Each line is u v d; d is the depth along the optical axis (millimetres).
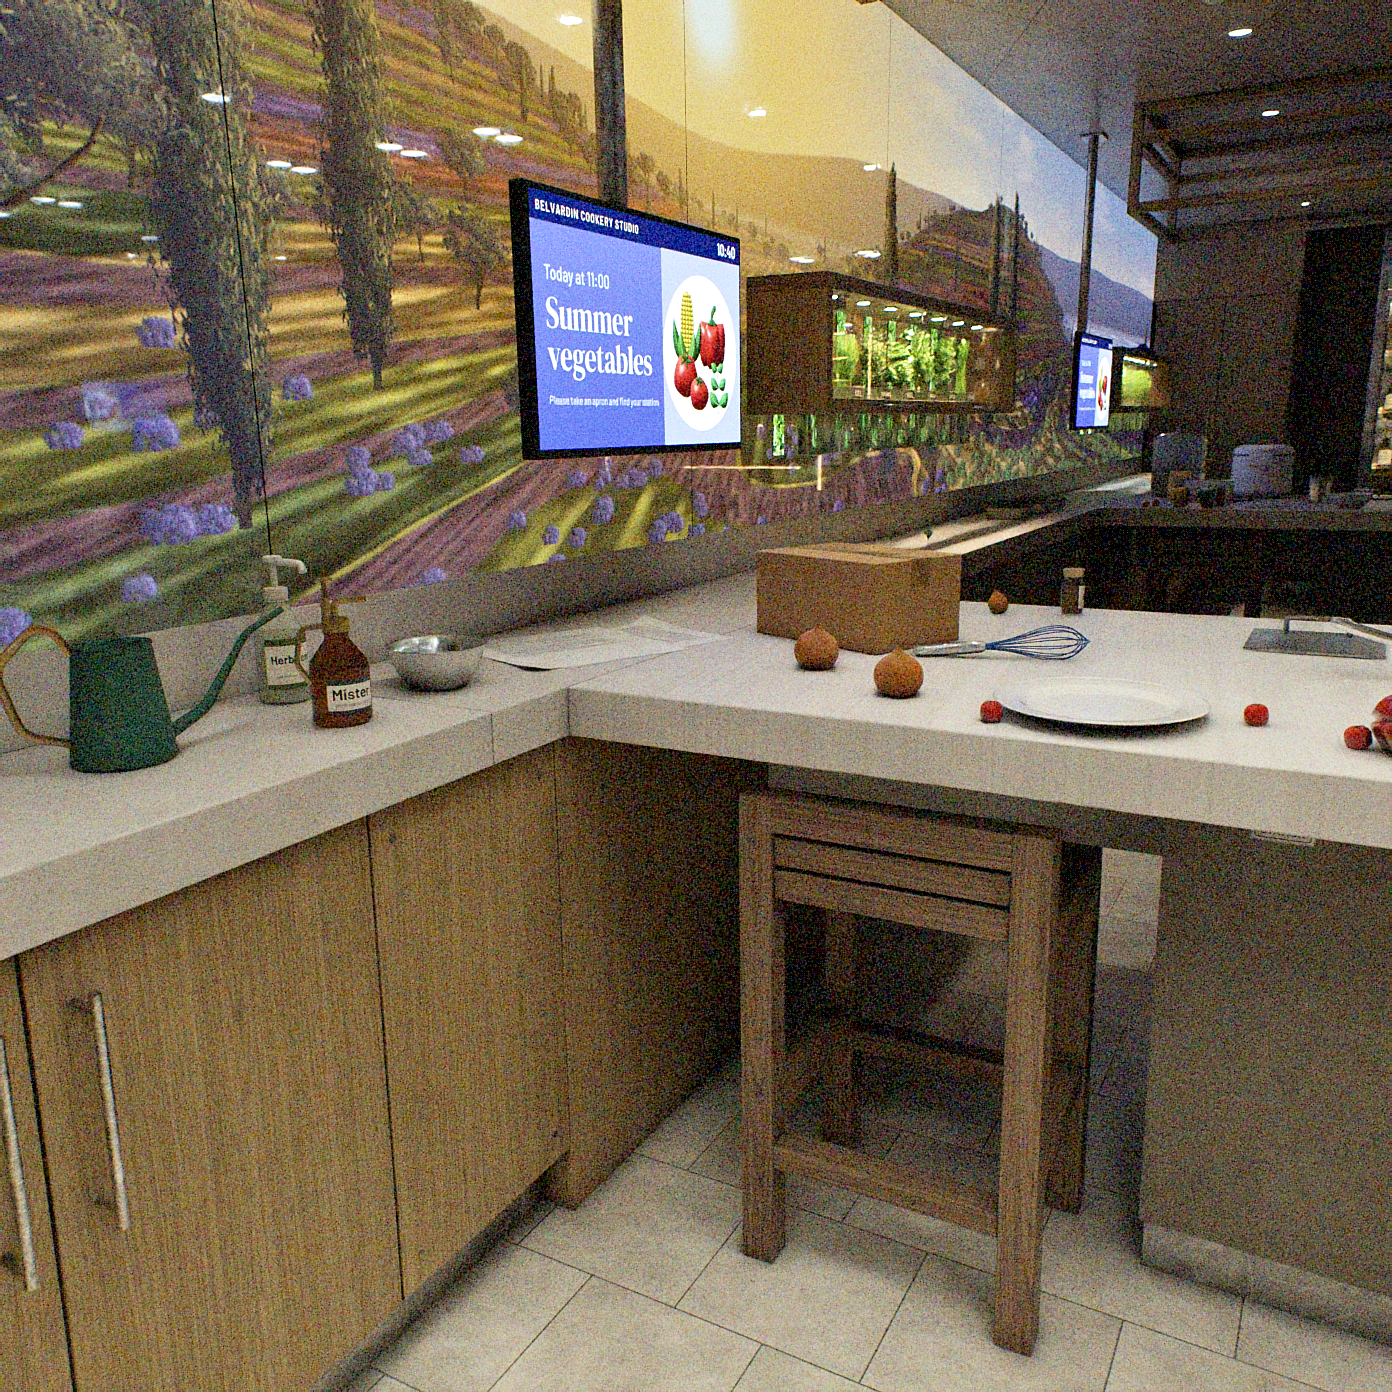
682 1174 2127
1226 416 8311
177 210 1650
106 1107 1181
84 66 1522
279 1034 1417
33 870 1117
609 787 2004
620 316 2137
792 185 3291
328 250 1885
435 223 2088
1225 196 4890
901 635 2080
